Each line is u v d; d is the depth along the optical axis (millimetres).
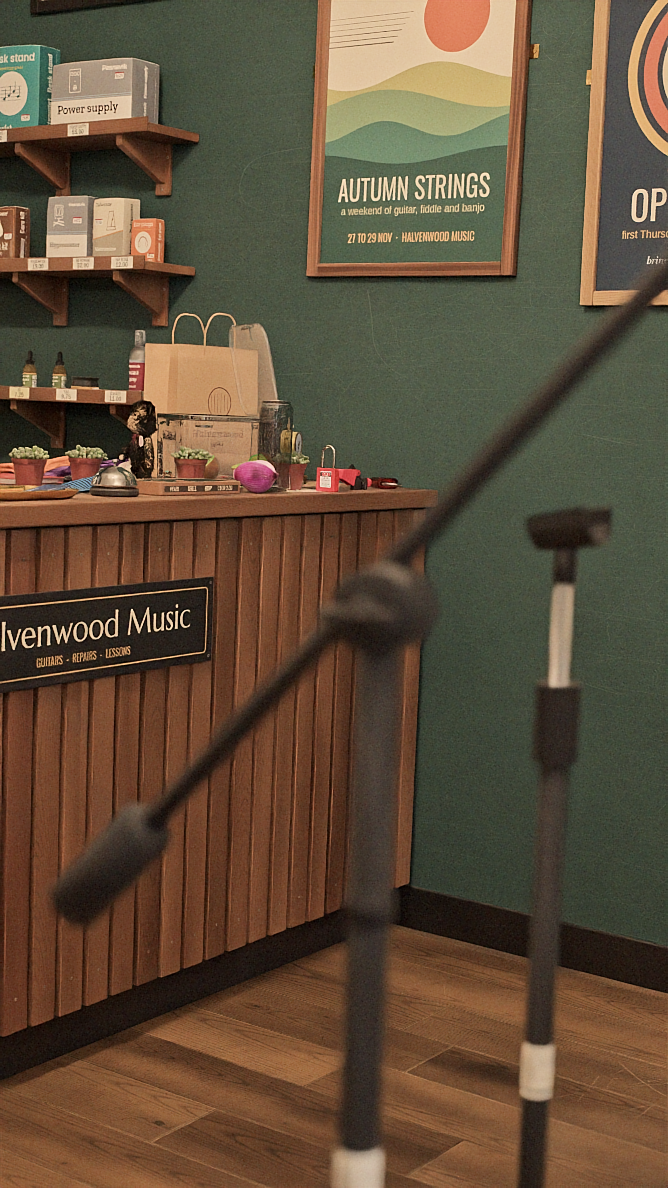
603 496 3297
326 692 3284
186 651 2912
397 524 3430
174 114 3862
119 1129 2575
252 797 3132
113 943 2849
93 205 3930
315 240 3629
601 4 3200
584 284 3263
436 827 3582
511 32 3330
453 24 3405
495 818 3494
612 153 3222
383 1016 852
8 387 3987
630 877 3322
